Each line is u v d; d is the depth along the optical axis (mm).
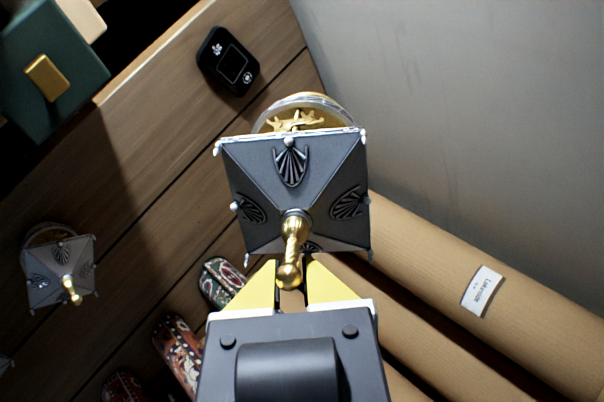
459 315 583
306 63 746
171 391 829
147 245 672
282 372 139
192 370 662
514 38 452
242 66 646
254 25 650
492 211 715
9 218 520
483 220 755
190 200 694
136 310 703
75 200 569
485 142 607
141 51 1181
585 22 381
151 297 714
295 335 169
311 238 254
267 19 660
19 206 523
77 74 411
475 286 564
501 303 540
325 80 813
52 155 528
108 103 551
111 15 1096
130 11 1205
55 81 381
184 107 625
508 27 447
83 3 504
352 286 781
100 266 630
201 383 154
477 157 645
